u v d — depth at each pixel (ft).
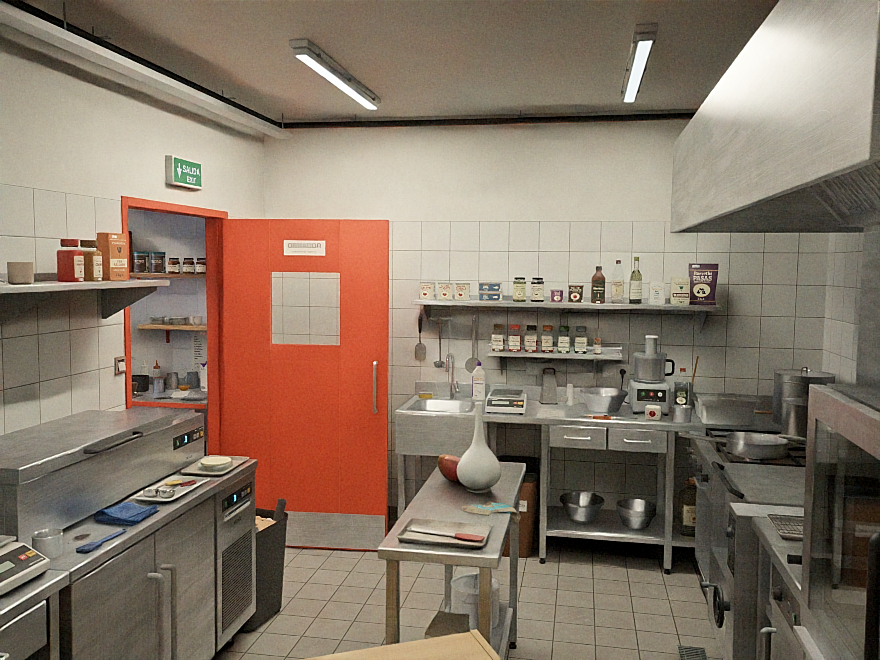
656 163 16.362
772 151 6.715
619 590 14.333
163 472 10.840
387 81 13.949
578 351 16.477
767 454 12.127
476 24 10.595
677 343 16.559
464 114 16.932
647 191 16.437
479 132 16.980
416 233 17.402
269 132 16.438
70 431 9.810
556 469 17.231
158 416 10.777
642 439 14.906
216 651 11.034
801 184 5.820
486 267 17.174
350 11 10.118
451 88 14.443
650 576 14.998
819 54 5.460
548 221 16.854
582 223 16.727
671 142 16.278
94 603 8.204
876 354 13.169
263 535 12.634
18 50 10.238
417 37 11.228
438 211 17.274
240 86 14.530
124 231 12.545
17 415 10.350
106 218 12.118
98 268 10.912
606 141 16.511
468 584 11.489
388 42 11.499
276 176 17.894
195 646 10.388
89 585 8.109
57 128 10.985
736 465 11.729
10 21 9.112
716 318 16.379
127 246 12.634
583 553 16.119
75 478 8.978
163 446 10.819
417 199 17.339
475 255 17.198
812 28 5.657
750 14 10.145
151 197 13.341
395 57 12.325
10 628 6.980
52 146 10.891
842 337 14.902
